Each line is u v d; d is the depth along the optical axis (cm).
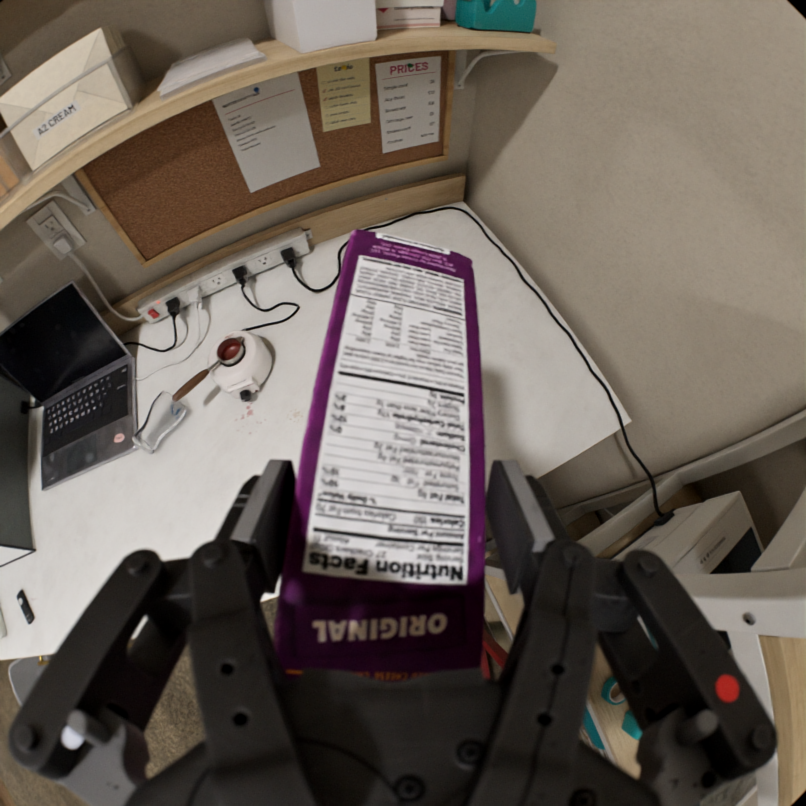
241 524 8.0
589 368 58.3
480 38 27.8
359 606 9.0
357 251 15.0
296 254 68.7
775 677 7.5
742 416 33.6
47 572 45.3
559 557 7.0
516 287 66.0
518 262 71.9
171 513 50.9
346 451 10.9
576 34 27.8
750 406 31.9
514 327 62.3
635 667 5.7
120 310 60.3
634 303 46.7
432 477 11.1
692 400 42.0
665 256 37.4
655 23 17.7
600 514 77.6
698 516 32.2
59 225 39.7
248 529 7.9
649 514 43.0
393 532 10.1
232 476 53.2
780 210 18.9
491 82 48.3
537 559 7.5
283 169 54.9
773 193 18.7
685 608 5.1
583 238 50.9
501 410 56.3
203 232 58.2
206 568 6.6
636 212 38.4
